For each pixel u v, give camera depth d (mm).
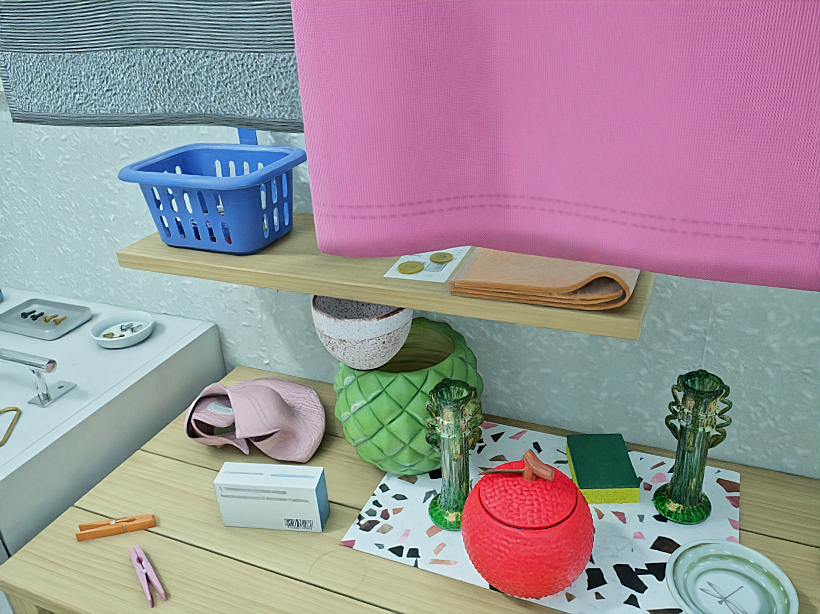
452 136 306
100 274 986
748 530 627
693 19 246
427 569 606
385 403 649
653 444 742
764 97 247
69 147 899
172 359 860
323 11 289
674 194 274
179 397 881
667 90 260
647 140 271
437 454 677
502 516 537
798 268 266
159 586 597
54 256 1009
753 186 260
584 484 657
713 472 694
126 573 625
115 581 618
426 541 636
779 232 263
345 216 321
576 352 731
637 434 745
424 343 766
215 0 403
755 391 670
